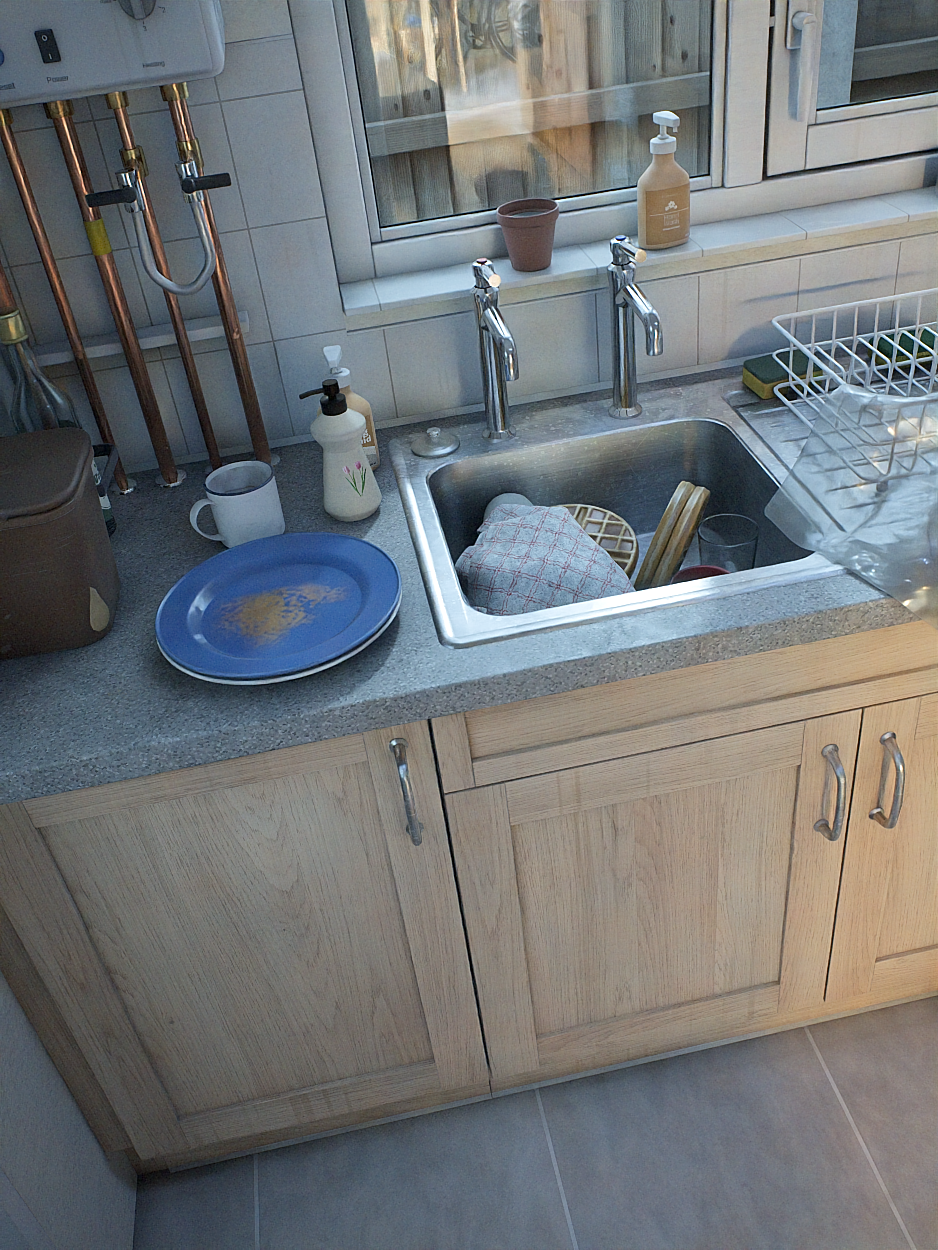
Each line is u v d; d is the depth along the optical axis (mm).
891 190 1632
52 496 1105
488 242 1568
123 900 1258
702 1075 1715
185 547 1376
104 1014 1351
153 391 1455
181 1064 1446
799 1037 1749
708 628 1134
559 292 1541
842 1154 1595
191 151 1280
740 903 1466
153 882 1251
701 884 1429
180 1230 1606
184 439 1555
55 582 1163
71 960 1287
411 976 1429
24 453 1194
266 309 1472
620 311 1443
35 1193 1289
